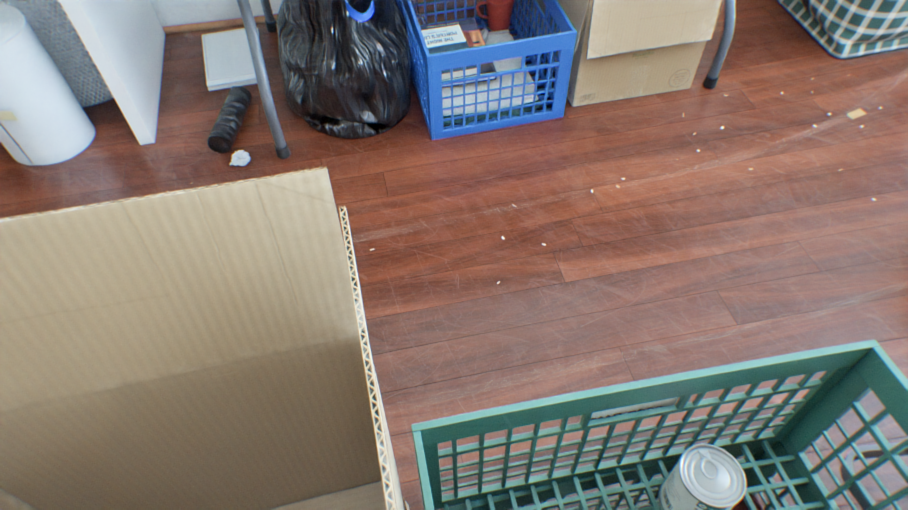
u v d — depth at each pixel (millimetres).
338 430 621
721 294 1283
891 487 1049
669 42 1541
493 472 1072
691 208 1429
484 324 1253
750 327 1234
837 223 1388
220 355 484
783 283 1295
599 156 1545
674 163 1520
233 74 1767
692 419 743
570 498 798
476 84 1505
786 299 1271
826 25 1740
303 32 1482
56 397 476
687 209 1427
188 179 1538
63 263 405
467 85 1669
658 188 1471
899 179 1462
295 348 497
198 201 396
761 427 802
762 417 776
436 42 1703
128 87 1511
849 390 706
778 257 1336
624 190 1471
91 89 1693
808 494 815
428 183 1507
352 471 705
